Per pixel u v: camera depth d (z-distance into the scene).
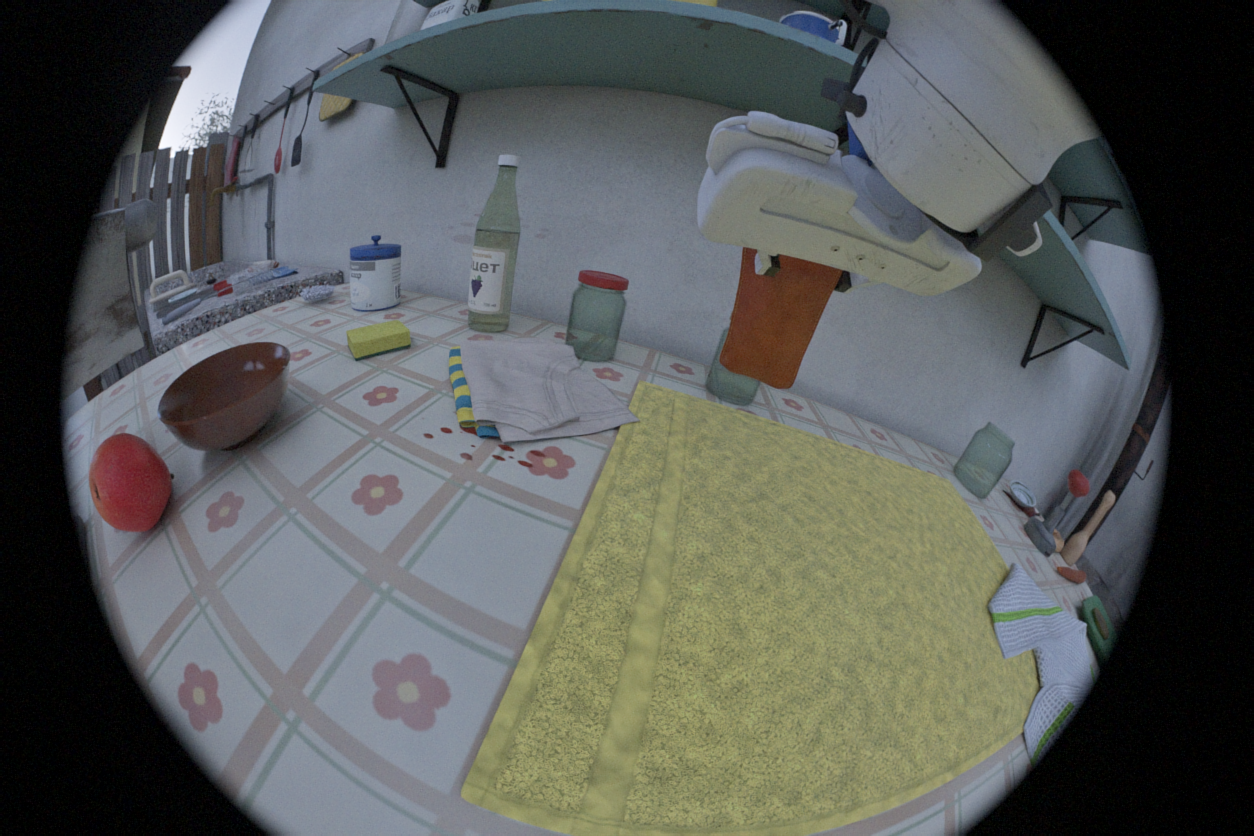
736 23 0.160
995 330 0.366
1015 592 0.130
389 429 0.238
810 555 0.207
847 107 0.075
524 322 0.536
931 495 0.309
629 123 0.412
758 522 0.233
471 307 0.444
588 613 0.150
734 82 0.280
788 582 0.184
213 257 0.721
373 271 0.429
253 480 0.140
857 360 0.495
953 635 0.126
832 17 0.209
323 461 0.184
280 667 0.064
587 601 0.156
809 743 0.085
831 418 0.466
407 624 0.118
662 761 0.084
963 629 0.127
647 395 0.383
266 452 0.165
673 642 0.141
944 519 0.264
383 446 0.219
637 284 0.537
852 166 0.120
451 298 0.624
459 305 0.559
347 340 0.333
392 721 0.073
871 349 0.479
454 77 0.335
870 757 0.067
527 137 0.449
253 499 0.129
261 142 0.484
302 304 0.441
